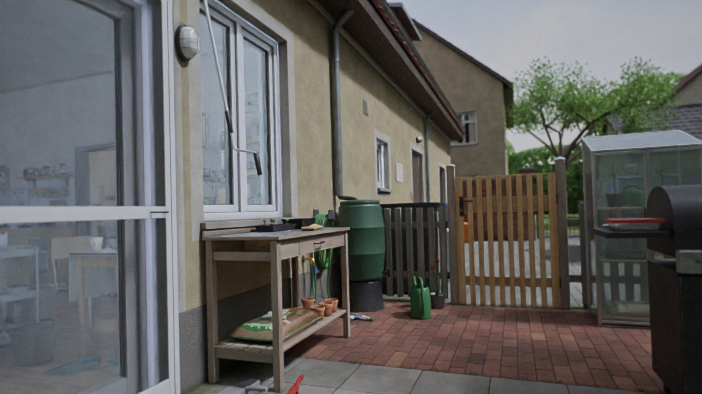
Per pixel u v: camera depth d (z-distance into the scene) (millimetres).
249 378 2595
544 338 3202
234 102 3142
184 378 2403
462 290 4386
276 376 2384
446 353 2936
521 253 4197
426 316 3861
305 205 3890
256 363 2851
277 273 2389
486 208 4333
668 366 2036
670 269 1962
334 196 4528
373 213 4241
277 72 3702
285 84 3681
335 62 4495
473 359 2806
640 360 2699
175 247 2338
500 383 2412
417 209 4585
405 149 7632
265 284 3225
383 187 6599
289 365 2794
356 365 2759
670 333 1993
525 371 2576
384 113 6440
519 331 3399
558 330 3396
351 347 3133
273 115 3659
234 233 2831
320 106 4274
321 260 3912
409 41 6103
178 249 2405
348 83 5042
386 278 4696
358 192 5234
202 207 2602
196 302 2524
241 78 3201
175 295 2325
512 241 4227
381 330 3546
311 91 4092
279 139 3696
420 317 3855
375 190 5883
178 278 2397
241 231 2904
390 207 5018
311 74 4105
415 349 3037
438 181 10895
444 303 4261
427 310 3872
